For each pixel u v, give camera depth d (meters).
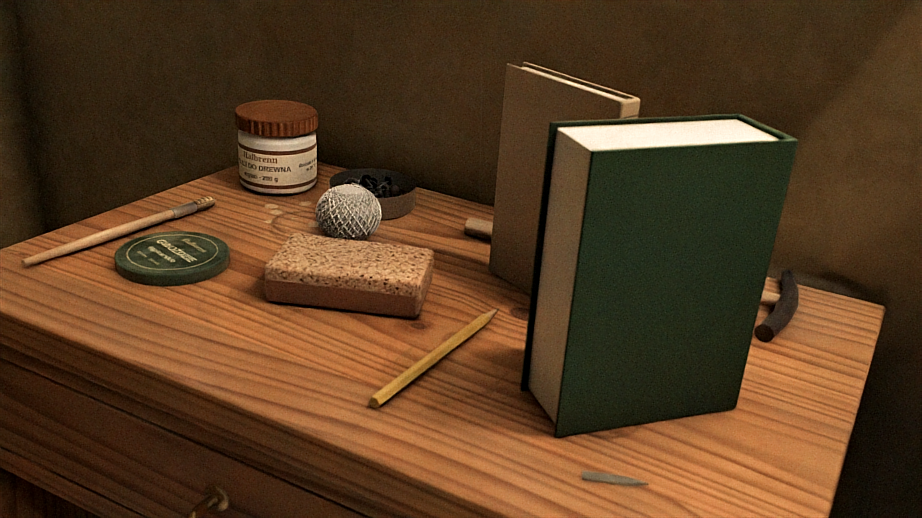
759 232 0.500
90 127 1.099
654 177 0.460
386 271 0.628
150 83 1.026
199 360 0.563
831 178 0.710
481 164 0.856
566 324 0.494
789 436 0.534
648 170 0.456
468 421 0.523
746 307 0.521
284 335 0.598
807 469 0.506
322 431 0.505
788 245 0.744
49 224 1.203
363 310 0.628
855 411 0.565
